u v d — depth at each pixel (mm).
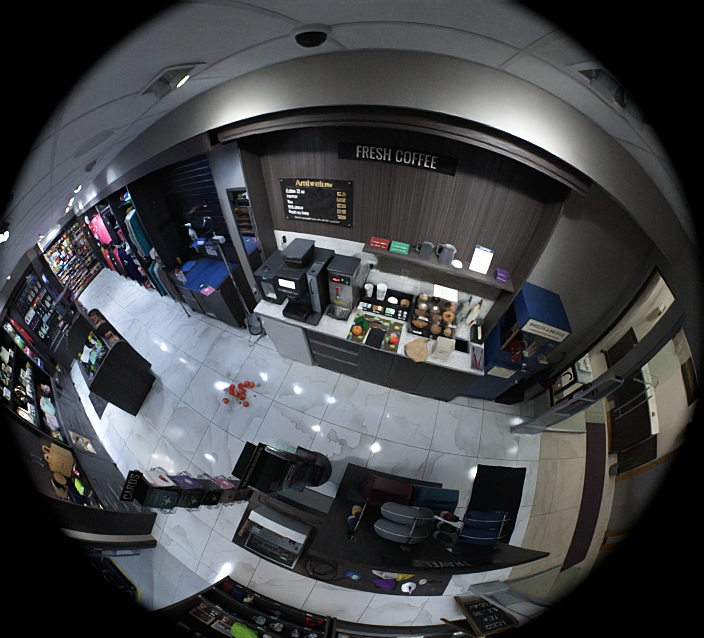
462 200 1239
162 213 2101
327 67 526
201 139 922
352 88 597
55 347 1664
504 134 583
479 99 467
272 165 1457
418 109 645
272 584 910
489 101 453
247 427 2142
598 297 1149
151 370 2478
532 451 1764
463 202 1247
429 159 1114
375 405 2357
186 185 1789
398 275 1927
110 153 777
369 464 1931
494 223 1255
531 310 1259
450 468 1832
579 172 486
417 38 270
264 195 1667
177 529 1125
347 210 1599
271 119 849
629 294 846
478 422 2138
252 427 2148
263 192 1639
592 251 957
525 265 1247
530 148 565
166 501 535
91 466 844
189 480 814
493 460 1808
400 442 2074
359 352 2031
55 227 1963
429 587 549
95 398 1935
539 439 1841
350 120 798
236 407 2286
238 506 1531
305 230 1886
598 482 1014
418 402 2361
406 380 2164
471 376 1741
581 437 1650
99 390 1394
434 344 1739
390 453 2001
